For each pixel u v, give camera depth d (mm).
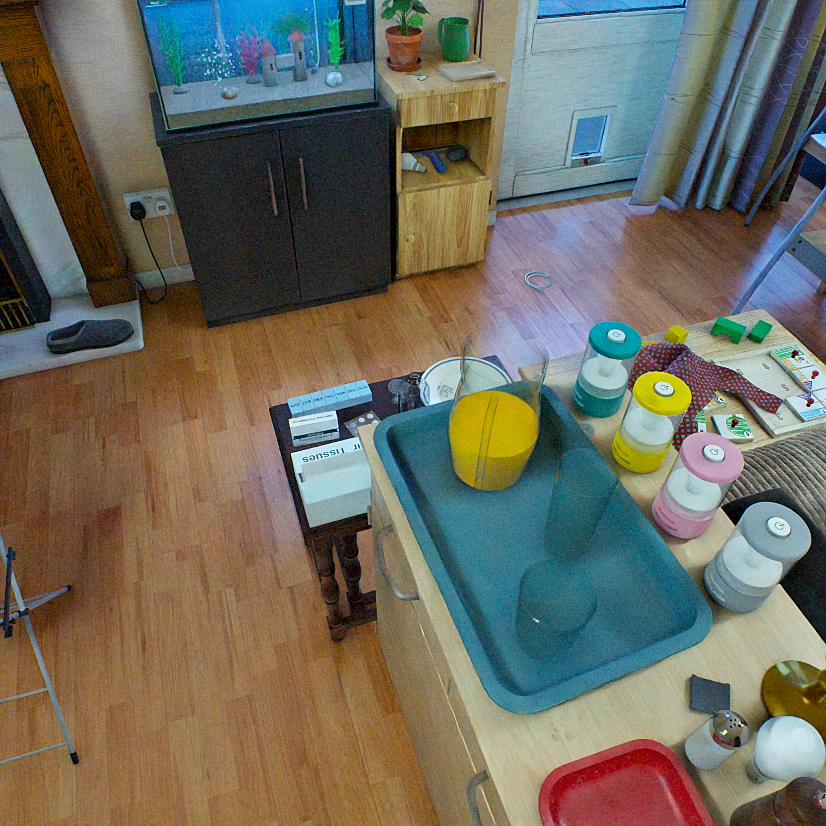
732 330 1485
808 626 741
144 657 1496
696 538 821
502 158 2727
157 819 1271
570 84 2609
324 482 1131
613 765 632
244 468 1874
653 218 2817
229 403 2047
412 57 2013
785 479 1028
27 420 1991
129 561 1666
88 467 1870
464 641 692
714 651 721
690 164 2729
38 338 2191
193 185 1876
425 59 2111
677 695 688
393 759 1356
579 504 850
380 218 2159
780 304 2418
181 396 2066
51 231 2162
